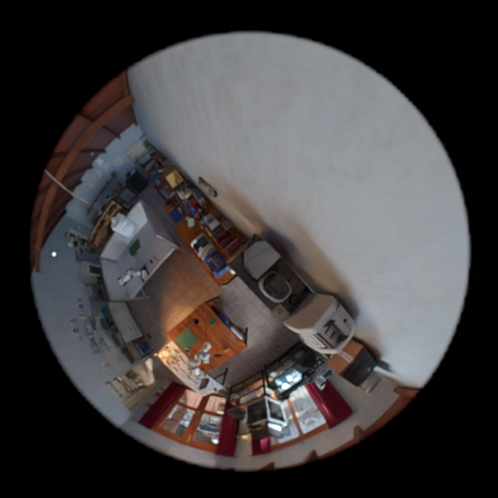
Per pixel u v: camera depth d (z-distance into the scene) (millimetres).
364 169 137
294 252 686
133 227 720
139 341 2298
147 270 2079
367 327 435
